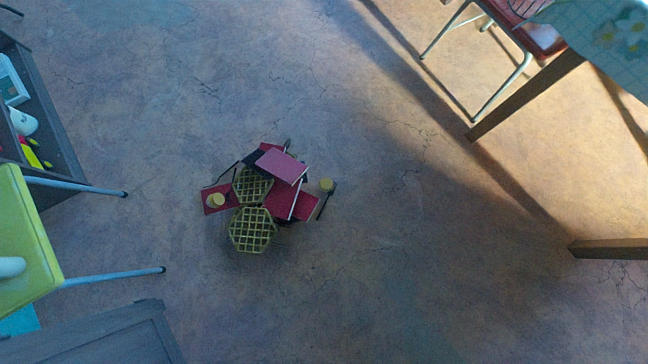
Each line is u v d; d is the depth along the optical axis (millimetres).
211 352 992
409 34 1431
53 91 1312
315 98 1311
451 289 1061
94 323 698
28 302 641
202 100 1303
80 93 1310
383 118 1282
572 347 1006
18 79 1232
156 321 903
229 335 1009
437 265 1088
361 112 1291
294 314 1031
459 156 1228
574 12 597
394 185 1186
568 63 733
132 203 1152
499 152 1235
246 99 1306
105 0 1483
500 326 1024
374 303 1044
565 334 1018
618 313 1041
